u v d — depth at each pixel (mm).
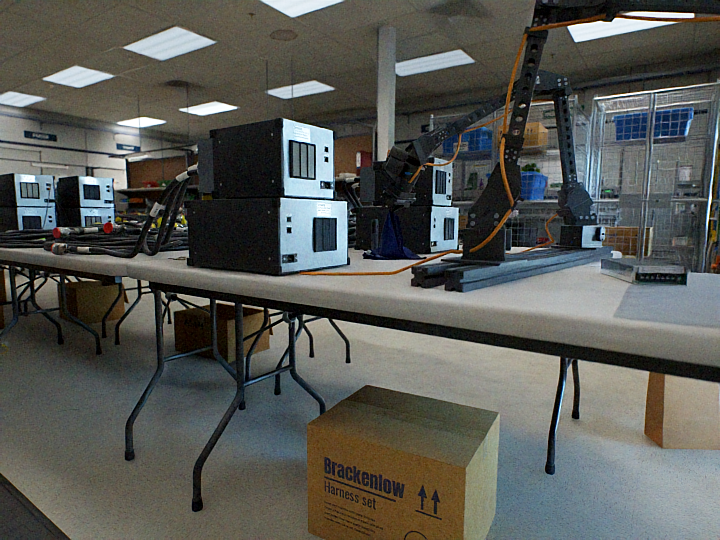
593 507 1375
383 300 812
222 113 9512
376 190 1798
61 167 9359
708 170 3033
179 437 1795
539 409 2080
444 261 983
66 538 1215
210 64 6460
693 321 596
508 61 6262
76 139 9922
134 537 1234
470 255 961
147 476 1524
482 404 2132
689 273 1131
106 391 2262
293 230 1052
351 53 5983
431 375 2521
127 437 1615
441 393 2262
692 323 585
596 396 2236
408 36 5422
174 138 11856
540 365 2704
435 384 2385
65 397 2184
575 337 639
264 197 1129
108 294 3762
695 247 3242
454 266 937
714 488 1476
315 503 1231
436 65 6419
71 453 1669
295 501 1395
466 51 5885
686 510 1363
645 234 3128
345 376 2496
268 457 1649
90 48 5873
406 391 2286
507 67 6511
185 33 5353
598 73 6673
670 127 3000
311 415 2002
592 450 1714
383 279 992
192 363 2702
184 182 1406
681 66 6117
